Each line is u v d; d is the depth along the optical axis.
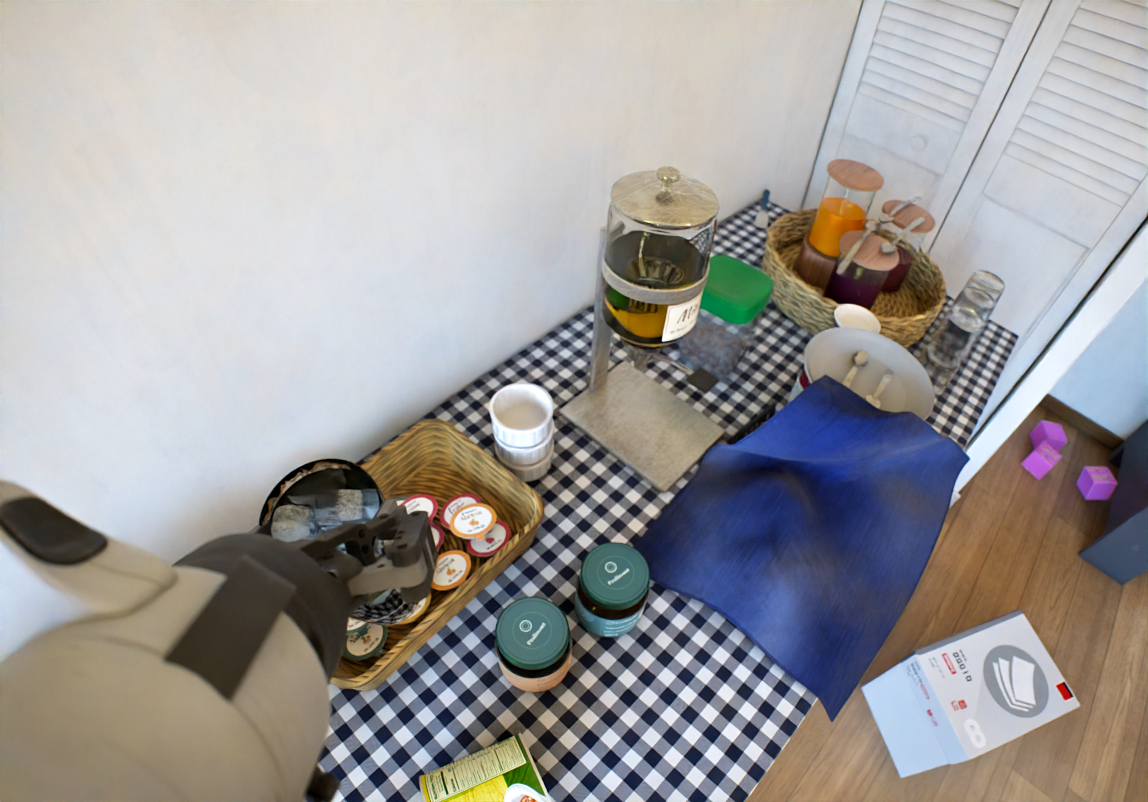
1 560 0.126
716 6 0.782
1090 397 1.767
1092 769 1.139
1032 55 0.943
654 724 0.572
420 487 0.743
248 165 0.454
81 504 0.494
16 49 0.296
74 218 0.373
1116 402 1.708
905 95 1.158
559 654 0.525
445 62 0.537
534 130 0.681
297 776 0.136
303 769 0.141
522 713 0.575
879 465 0.778
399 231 0.622
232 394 0.570
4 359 0.383
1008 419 1.345
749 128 1.066
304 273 0.560
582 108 0.717
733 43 0.867
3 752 0.081
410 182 0.595
